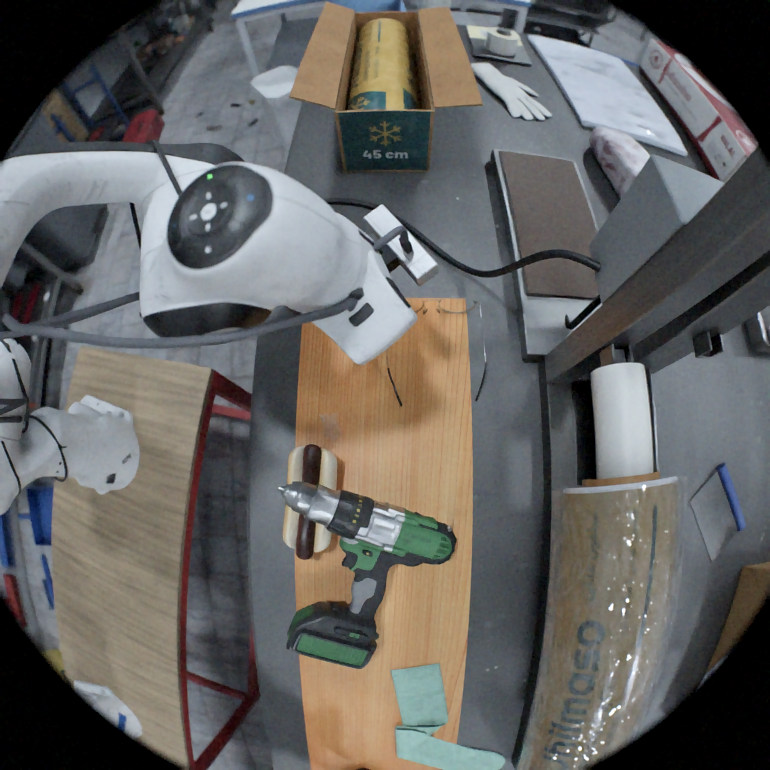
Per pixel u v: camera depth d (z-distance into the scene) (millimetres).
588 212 581
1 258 143
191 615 1219
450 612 475
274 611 479
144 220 266
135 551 603
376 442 535
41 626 1136
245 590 1252
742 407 526
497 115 692
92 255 1599
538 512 506
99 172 203
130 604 573
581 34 1837
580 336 412
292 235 217
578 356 418
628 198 280
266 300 260
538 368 551
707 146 636
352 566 443
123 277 1586
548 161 610
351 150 593
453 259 585
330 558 498
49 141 1007
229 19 2359
